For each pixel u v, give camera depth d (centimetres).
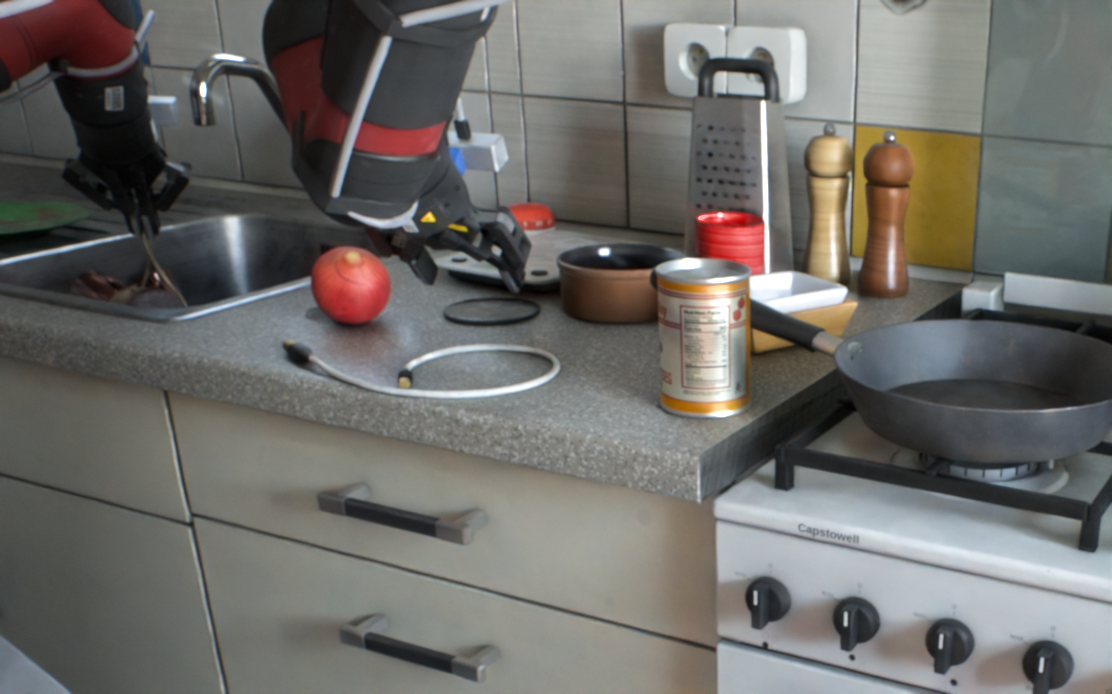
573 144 157.8
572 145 157.9
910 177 132.7
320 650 124.3
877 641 94.6
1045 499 88.8
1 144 199.1
